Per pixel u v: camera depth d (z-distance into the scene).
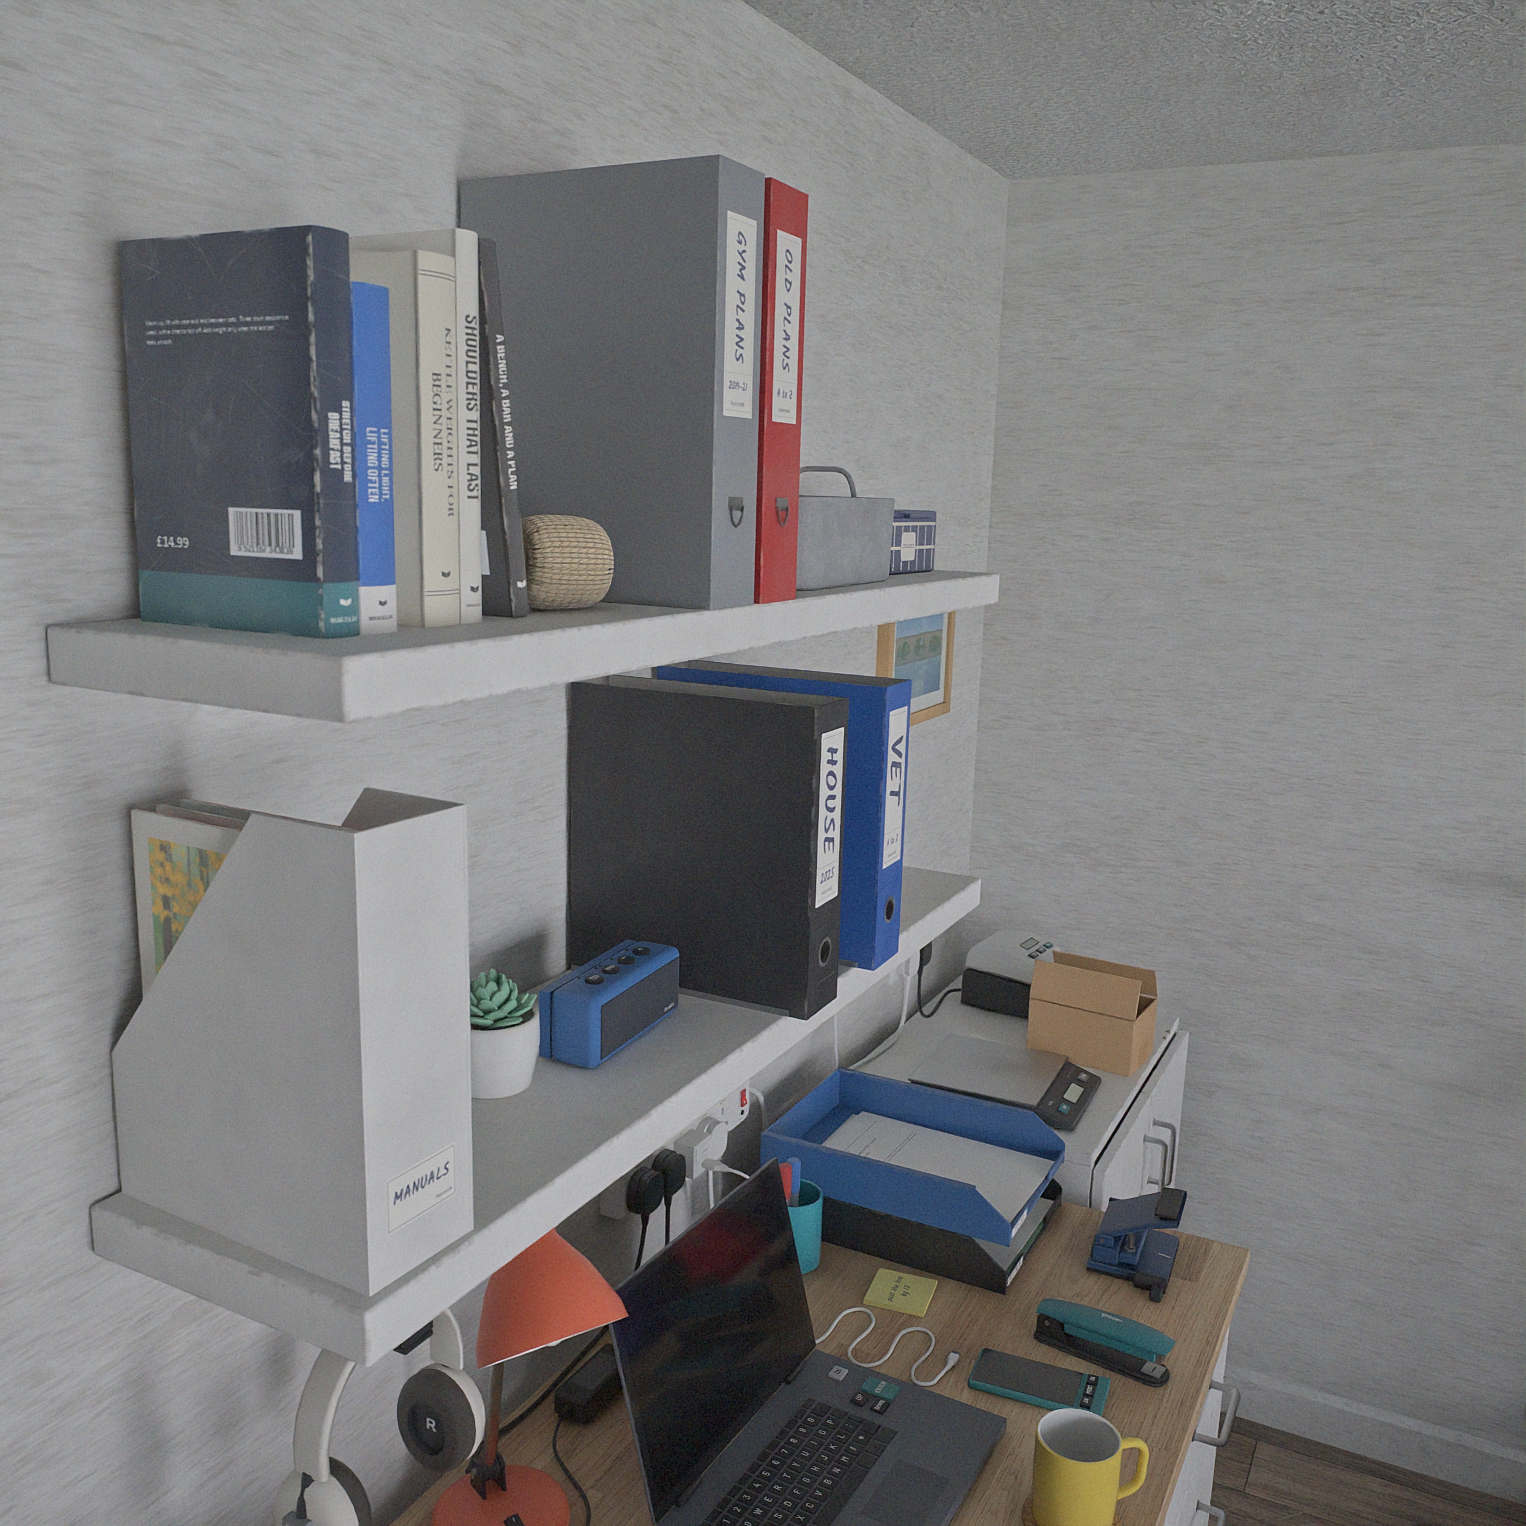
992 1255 1.785
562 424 1.200
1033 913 2.689
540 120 1.309
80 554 0.934
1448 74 1.795
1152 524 2.466
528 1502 1.317
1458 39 1.660
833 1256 1.805
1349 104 1.945
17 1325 0.958
